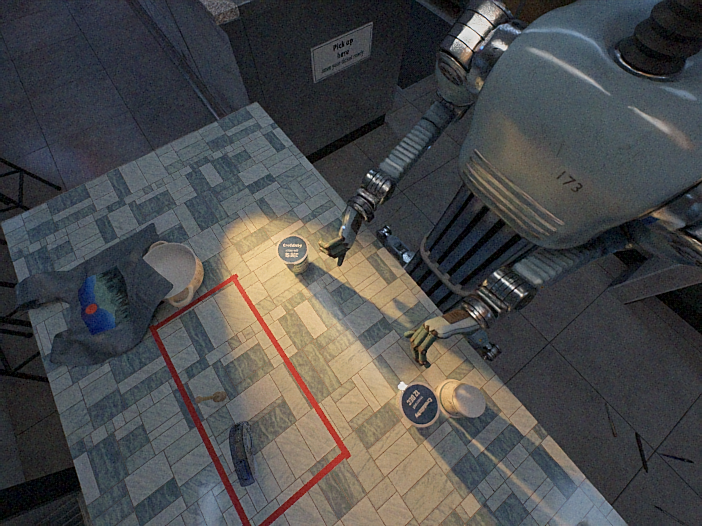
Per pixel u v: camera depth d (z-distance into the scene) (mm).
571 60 338
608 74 322
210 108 1755
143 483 547
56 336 635
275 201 800
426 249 872
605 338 1396
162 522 525
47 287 665
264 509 532
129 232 762
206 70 1609
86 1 2550
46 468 1193
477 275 748
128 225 770
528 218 476
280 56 1155
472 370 626
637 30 318
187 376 622
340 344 648
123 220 776
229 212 786
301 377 621
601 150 341
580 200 391
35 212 787
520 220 493
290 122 1441
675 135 300
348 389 611
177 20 1515
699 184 317
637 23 349
